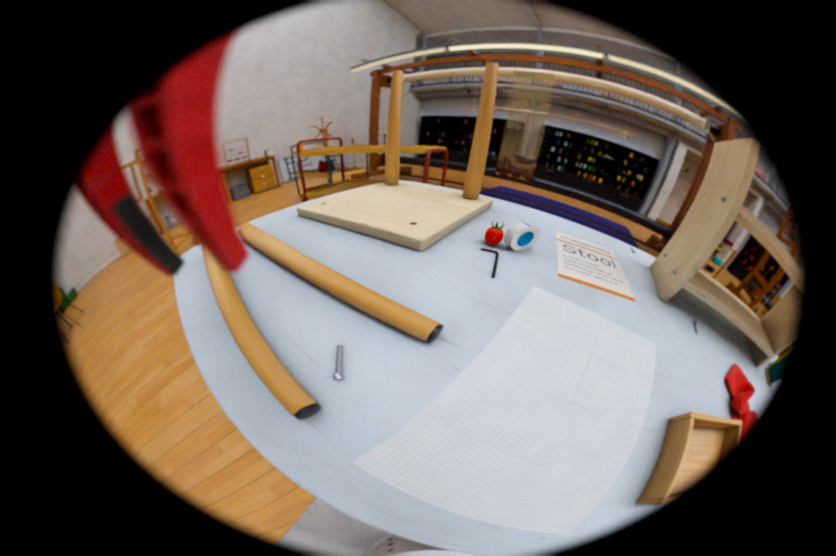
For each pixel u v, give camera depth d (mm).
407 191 502
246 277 245
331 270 231
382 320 198
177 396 448
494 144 5057
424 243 306
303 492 286
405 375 163
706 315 220
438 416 133
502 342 195
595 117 2889
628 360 167
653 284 294
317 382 147
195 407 451
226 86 1088
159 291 972
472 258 310
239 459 327
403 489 75
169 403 390
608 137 3126
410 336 197
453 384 158
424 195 478
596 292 264
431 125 5477
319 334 188
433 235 318
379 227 323
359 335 193
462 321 215
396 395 147
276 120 2575
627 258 368
